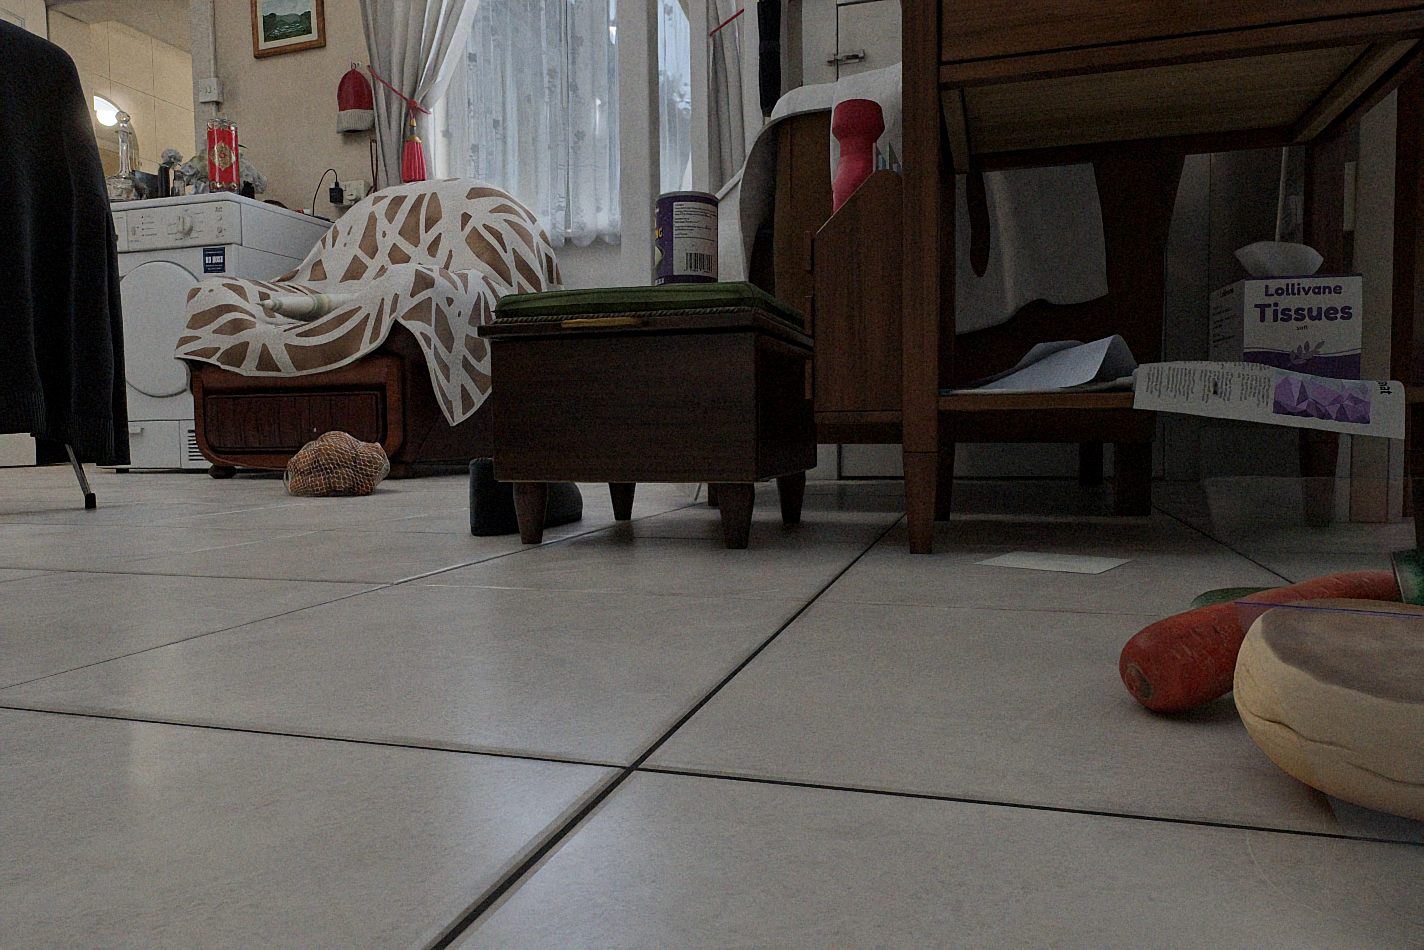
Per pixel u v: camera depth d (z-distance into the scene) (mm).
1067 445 2101
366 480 1911
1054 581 773
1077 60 878
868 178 955
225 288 2671
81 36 4209
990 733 396
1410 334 1225
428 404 2607
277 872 279
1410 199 1218
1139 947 234
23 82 1521
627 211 2330
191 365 2737
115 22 4638
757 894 263
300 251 3251
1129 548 973
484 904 261
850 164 1068
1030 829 302
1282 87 991
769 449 1021
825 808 321
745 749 380
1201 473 1989
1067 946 235
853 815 315
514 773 357
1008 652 536
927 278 921
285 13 3648
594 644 569
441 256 2999
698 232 1095
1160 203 1259
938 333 934
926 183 917
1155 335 1266
